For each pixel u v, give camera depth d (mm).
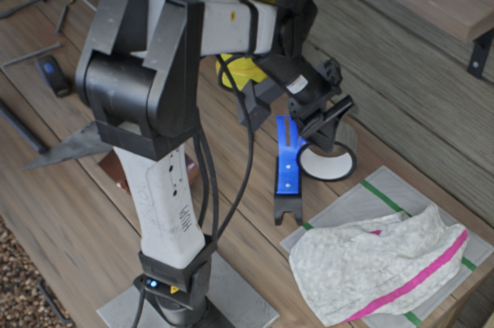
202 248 661
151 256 641
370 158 980
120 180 888
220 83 758
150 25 486
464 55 746
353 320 792
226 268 814
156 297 706
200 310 733
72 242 851
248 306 779
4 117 985
